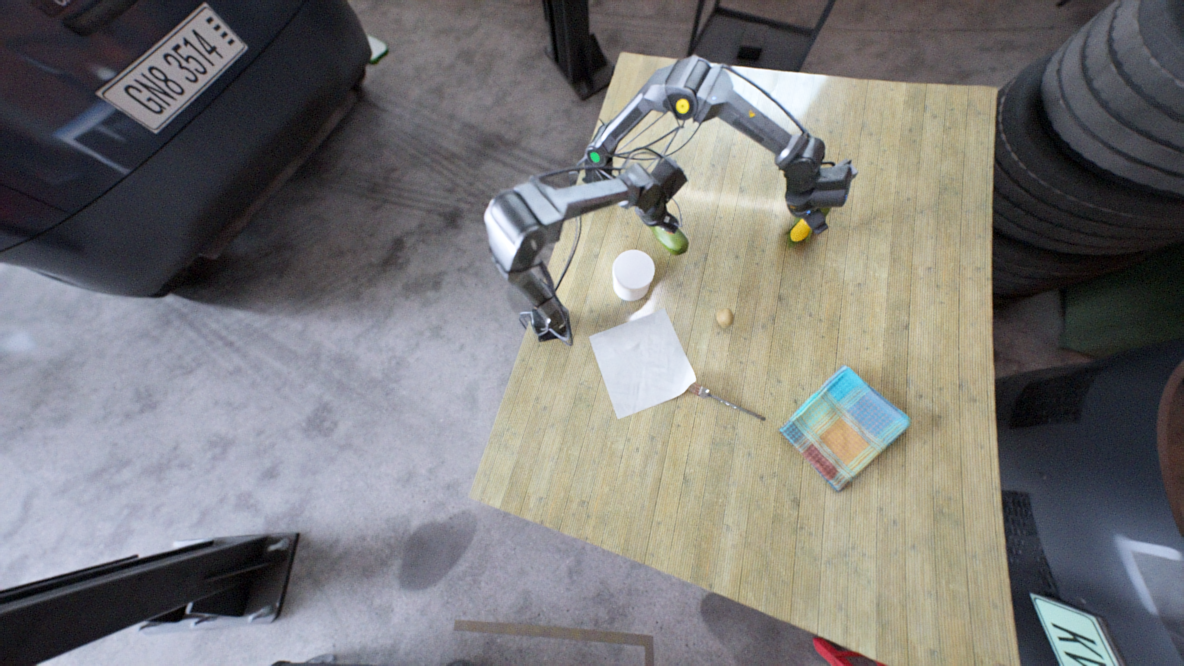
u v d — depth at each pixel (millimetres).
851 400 766
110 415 1704
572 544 1392
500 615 1342
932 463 733
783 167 669
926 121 974
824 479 737
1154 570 868
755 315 852
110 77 1143
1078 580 965
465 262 1816
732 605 1297
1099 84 925
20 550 1558
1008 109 1098
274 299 1831
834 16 2103
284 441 1606
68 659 1429
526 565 1383
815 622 669
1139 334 1292
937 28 2008
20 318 1888
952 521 702
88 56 1108
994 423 747
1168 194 934
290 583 1434
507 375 1618
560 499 762
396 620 1365
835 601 676
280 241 1937
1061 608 981
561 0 1780
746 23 1834
